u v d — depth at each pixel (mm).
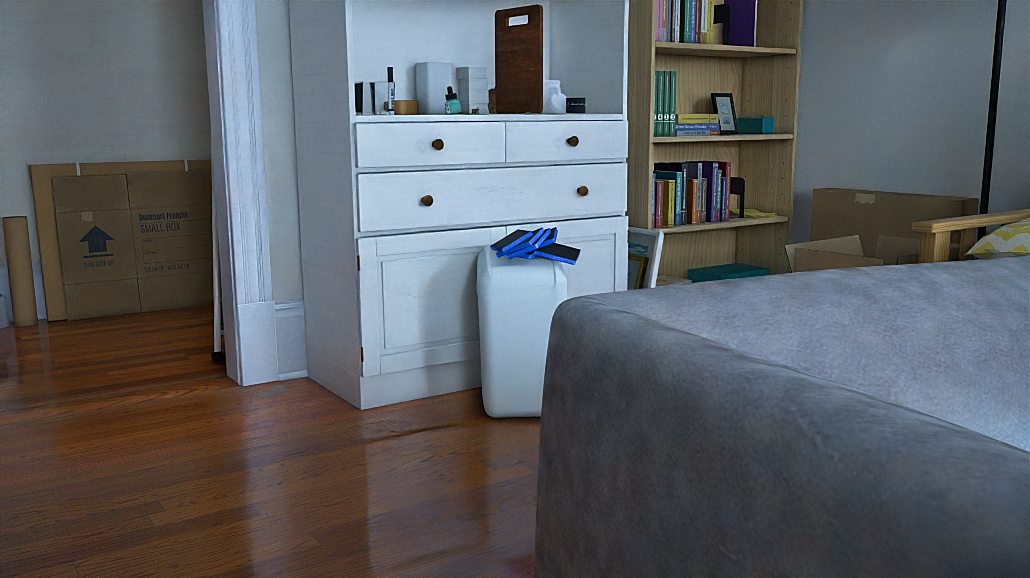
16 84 3767
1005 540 293
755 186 3933
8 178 3802
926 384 607
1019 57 3021
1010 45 3042
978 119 3159
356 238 2582
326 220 2748
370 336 2641
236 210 2828
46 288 3851
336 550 1814
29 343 3502
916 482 329
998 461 321
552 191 2922
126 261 4003
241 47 2766
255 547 1828
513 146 2814
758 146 3896
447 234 2732
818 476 371
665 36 3343
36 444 2414
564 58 3291
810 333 618
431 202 2650
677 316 616
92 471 2227
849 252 2995
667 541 476
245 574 1720
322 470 2225
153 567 1749
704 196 3574
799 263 2750
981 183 3174
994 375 627
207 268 4195
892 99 3423
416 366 2741
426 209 2680
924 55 3298
